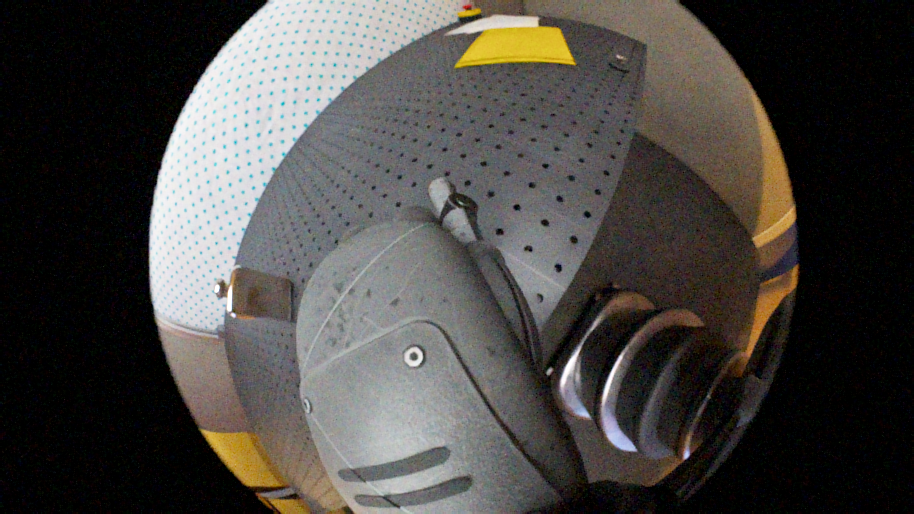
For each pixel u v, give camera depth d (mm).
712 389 84
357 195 196
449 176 169
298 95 284
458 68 243
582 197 136
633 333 315
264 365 176
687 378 151
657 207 791
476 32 323
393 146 206
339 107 334
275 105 244
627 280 754
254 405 167
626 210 838
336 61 299
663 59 339
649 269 734
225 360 307
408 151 195
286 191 276
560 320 790
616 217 844
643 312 375
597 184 135
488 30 294
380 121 237
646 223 791
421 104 224
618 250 802
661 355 222
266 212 294
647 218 796
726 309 488
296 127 343
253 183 308
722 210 621
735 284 486
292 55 176
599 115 154
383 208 178
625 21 289
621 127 144
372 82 331
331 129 294
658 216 779
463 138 181
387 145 210
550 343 773
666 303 663
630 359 295
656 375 201
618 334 367
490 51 241
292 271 198
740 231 521
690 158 703
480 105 193
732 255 536
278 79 197
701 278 615
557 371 535
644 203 818
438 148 184
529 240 137
